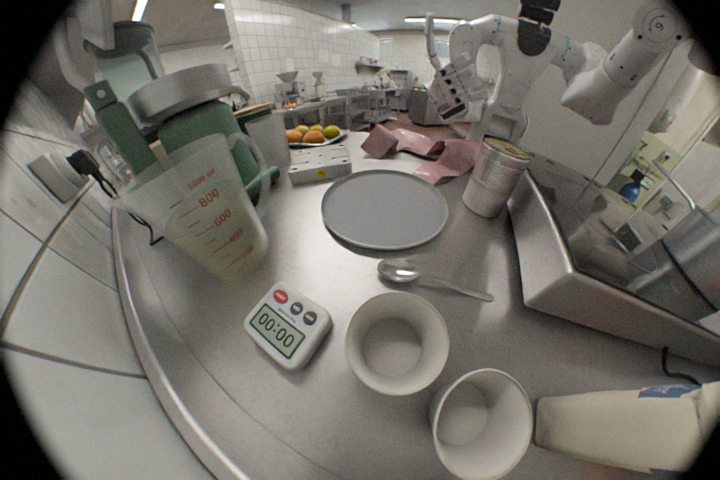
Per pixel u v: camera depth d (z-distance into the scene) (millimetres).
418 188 297
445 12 2088
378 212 254
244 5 768
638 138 425
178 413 53
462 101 244
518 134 513
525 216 190
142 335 79
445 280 177
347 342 108
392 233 226
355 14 2519
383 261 195
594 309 100
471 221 249
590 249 105
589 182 219
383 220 243
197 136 166
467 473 52
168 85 98
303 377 125
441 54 5222
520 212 206
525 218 190
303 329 133
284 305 146
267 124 354
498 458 57
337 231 228
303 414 105
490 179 211
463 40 339
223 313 156
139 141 112
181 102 121
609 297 84
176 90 108
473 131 584
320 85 2047
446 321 157
